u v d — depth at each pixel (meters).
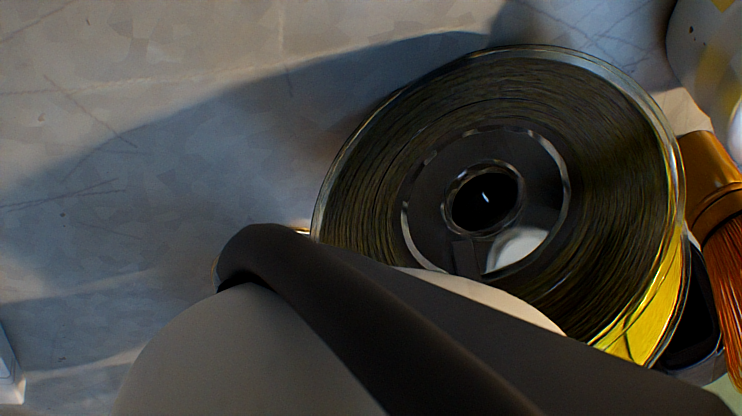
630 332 0.134
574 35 0.184
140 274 0.238
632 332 0.135
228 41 0.163
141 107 0.174
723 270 0.205
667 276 0.141
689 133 0.234
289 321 0.075
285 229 0.075
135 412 0.071
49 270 0.224
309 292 0.057
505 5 0.171
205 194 0.209
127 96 0.170
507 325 0.066
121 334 0.272
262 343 0.072
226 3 0.153
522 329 0.065
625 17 0.181
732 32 0.157
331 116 0.193
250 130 0.190
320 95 0.185
